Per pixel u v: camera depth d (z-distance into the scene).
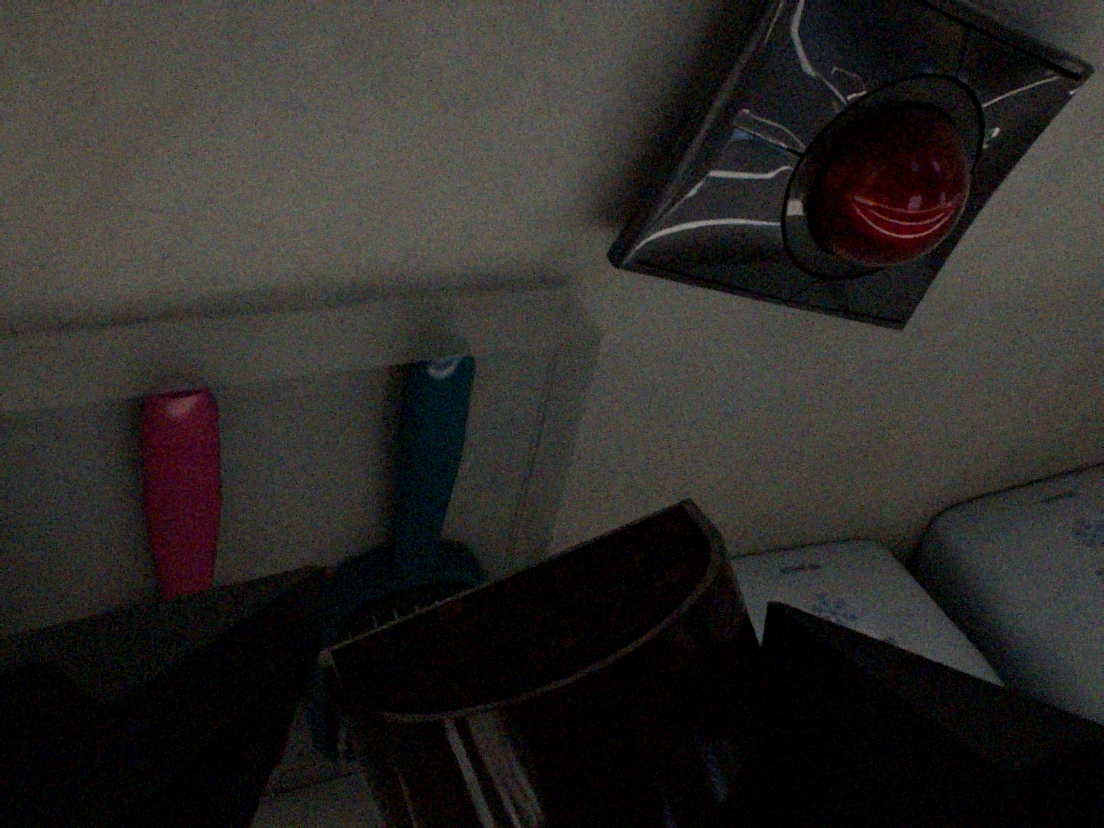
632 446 0.478
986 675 0.543
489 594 0.140
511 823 0.110
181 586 0.397
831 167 0.368
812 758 0.122
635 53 0.353
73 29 0.283
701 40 0.359
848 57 0.349
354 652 0.137
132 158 0.311
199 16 0.293
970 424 0.574
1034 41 0.385
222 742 0.115
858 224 0.369
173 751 0.095
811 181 0.372
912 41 0.354
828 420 0.523
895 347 0.507
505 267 0.388
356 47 0.316
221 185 0.326
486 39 0.330
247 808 0.117
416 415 0.390
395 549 0.438
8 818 0.070
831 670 0.118
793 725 0.128
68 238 0.319
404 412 0.394
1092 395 0.604
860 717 0.110
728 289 0.403
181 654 0.096
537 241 0.386
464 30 0.325
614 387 0.450
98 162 0.308
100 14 0.284
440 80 0.332
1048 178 0.472
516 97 0.346
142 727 0.088
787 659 0.131
